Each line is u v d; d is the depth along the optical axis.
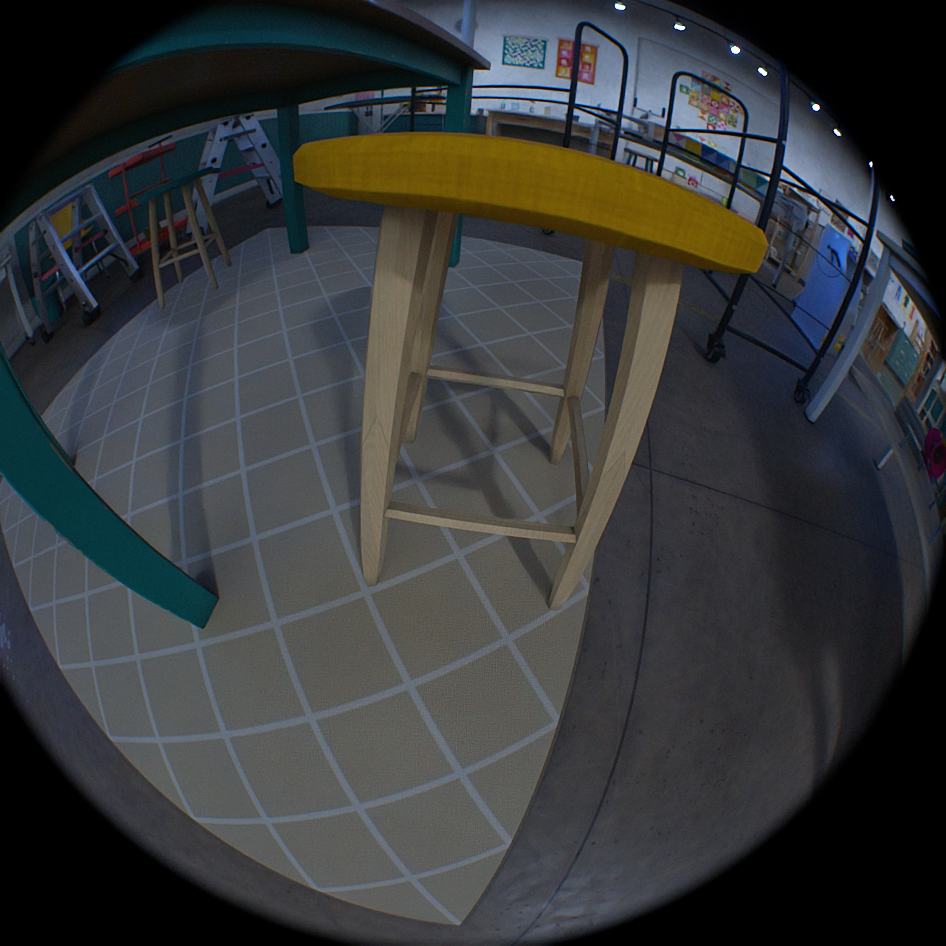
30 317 1.091
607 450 0.252
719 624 0.417
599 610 0.452
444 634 0.426
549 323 0.915
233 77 0.350
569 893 0.138
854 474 0.643
